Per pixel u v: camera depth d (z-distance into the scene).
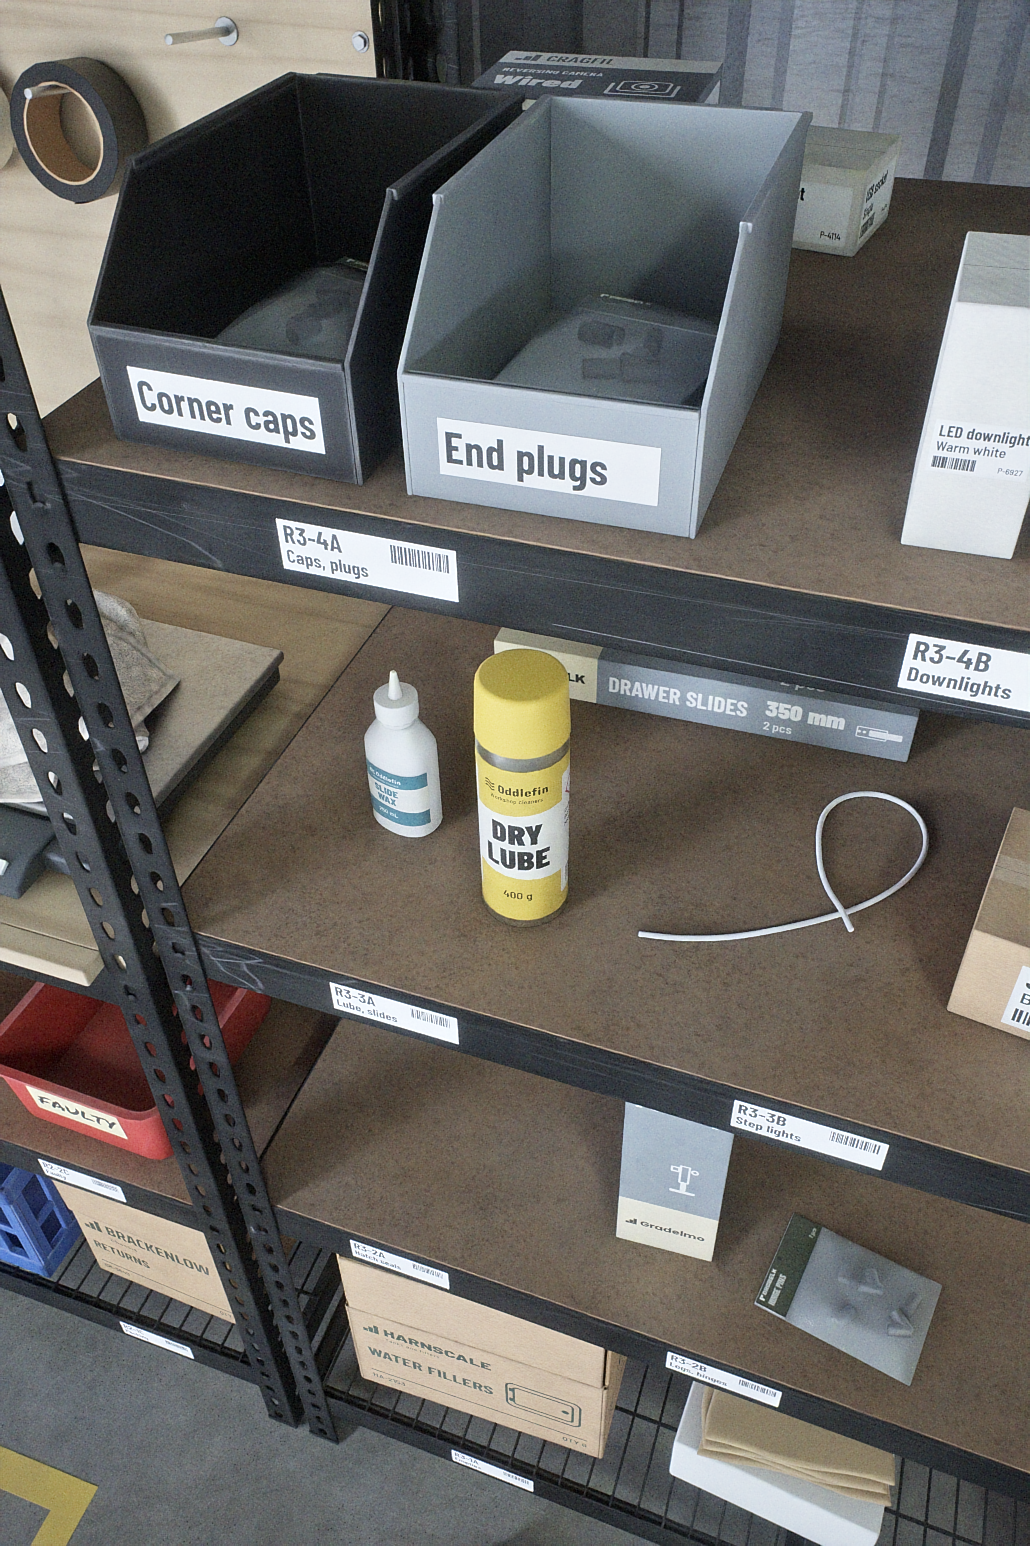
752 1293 1.134
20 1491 1.563
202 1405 1.631
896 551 0.591
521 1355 1.324
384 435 0.658
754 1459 1.347
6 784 1.080
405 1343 1.401
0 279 1.334
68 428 0.699
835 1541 1.354
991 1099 0.818
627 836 1.003
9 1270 1.630
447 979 0.899
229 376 0.633
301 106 0.778
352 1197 1.210
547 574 0.610
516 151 0.686
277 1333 1.465
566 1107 1.279
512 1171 1.227
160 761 1.106
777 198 0.635
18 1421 1.623
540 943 0.922
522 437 0.597
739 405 0.658
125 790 0.844
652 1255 1.161
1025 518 0.610
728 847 0.992
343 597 1.369
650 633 0.611
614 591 0.602
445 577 0.632
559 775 0.846
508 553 0.610
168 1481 1.567
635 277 0.771
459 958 0.913
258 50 1.085
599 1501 1.422
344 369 0.607
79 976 0.992
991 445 0.551
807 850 0.988
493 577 0.622
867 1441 1.085
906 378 0.726
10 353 0.634
